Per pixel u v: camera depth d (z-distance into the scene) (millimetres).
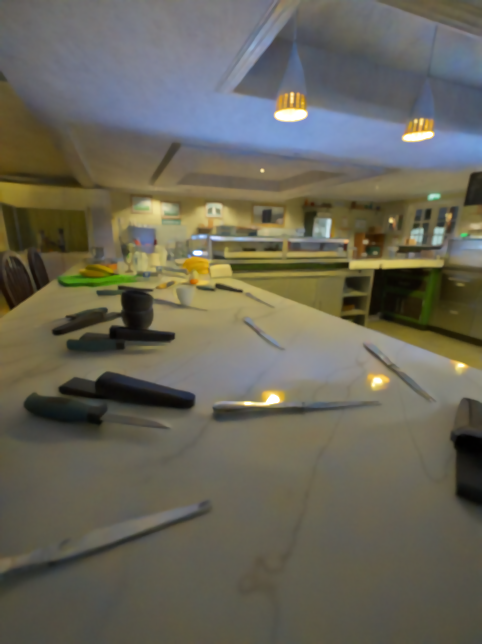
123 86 2100
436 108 2856
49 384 472
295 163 4632
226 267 1729
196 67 1847
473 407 394
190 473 300
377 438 358
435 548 233
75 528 243
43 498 270
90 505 263
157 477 294
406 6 1302
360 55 2432
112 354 595
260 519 253
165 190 7620
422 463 320
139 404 420
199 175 6813
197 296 1187
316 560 222
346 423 386
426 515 260
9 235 5764
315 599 198
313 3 1909
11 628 182
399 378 514
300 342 682
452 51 2376
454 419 400
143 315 697
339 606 195
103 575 210
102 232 6863
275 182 7465
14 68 1914
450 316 3648
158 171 5863
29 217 6202
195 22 1465
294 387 476
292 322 844
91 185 6328
